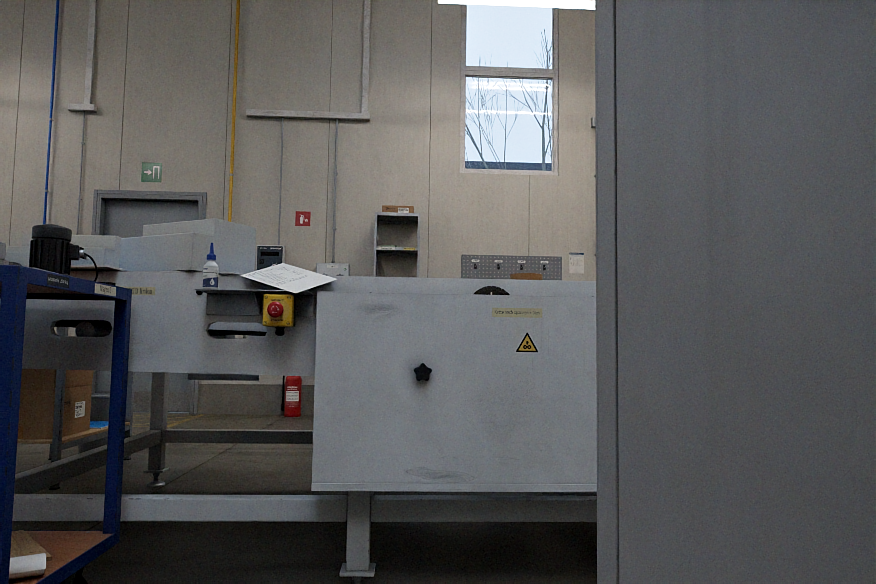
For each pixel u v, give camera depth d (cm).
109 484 163.6
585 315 172.4
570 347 171.5
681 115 15.8
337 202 657.2
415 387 168.7
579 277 664.1
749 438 12.4
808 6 10.8
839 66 10.0
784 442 11.3
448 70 673.3
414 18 675.6
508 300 171.6
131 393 381.7
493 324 170.9
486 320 170.9
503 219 664.6
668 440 16.2
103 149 649.2
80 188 642.6
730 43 13.4
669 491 16.1
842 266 9.9
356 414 167.4
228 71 661.6
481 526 249.2
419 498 178.6
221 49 662.9
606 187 21.7
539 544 227.3
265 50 665.1
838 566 9.8
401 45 672.7
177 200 652.9
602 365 21.8
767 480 11.8
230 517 175.0
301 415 635.1
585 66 681.1
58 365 173.3
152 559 205.6
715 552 13.7
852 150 9.7
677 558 15.6
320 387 167.5
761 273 12.1
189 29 662.7
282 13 668.9
